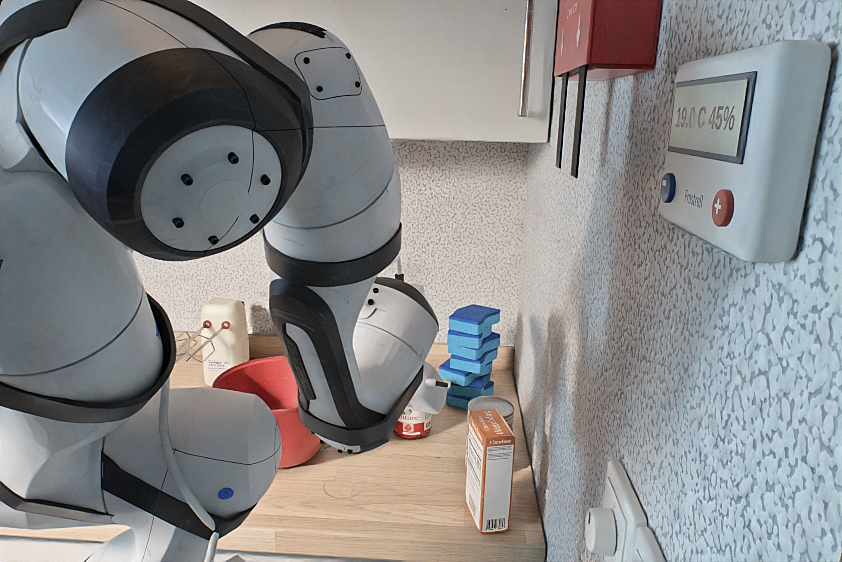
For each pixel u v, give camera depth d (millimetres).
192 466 482
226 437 495
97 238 341
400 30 943
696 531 342
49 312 330
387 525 874
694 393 352
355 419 579
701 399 342
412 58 953
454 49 945
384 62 957
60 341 344
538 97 956
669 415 391
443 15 934
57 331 339
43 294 323
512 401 1261
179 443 483
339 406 561
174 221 275
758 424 277
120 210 267
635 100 499
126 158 255
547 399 899
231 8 950
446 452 1066
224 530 503
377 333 627
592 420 606
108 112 256
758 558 273
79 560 931
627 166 515
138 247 287
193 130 261
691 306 362
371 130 407
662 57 434
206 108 262
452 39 942
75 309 340
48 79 280
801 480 242
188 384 1300
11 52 304
